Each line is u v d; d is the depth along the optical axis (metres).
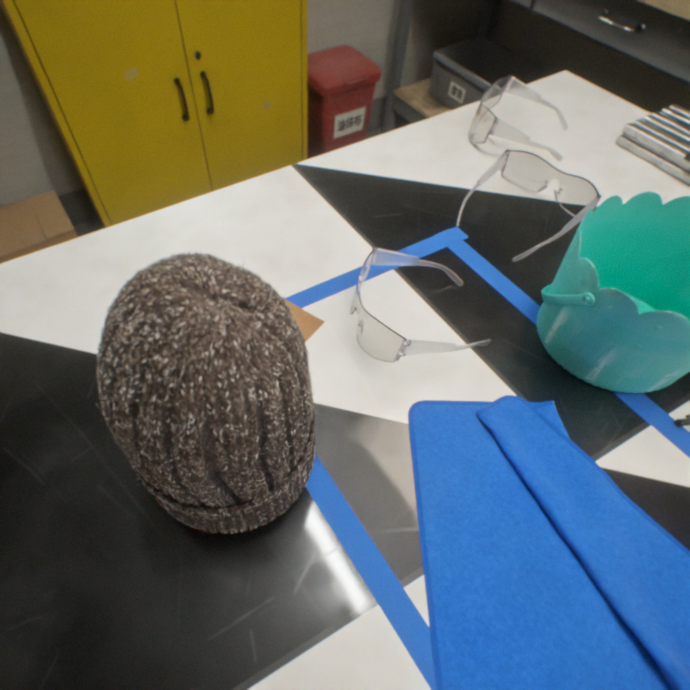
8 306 0.575
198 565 0.406
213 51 1.462
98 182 1.586
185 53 1.430
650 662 0.362
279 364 0.283
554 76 0.877
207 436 0.281
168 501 0.354
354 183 0.705
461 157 0.739
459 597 0.388
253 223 0.656
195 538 0.418
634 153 0.734
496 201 0.677
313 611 0.385
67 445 0.470
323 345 0.536
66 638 0.376
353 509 0.432
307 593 0.393
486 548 0.410
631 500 0.432
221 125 1.649
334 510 0.431
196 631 0.378
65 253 0.627
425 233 0.640
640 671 0.359
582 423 0.478
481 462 0.454
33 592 0.395
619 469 0.450
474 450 0.461
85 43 1.292
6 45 1.525
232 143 1.720
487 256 0.614
